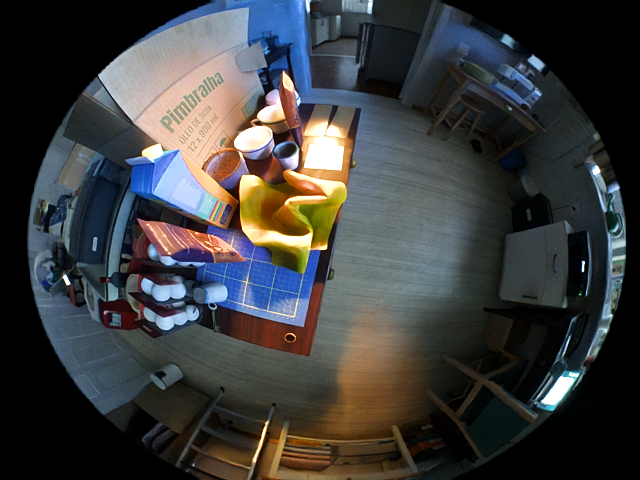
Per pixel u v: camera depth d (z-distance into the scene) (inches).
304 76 38.57
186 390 27.35
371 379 33.36
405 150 42.83
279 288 12.02
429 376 32.81
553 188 23.52
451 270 37.58
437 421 23.16
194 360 33.59
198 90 5.96
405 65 34.29
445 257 38.10
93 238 9.61
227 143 12.13
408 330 35.48
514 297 28.19
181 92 4.90
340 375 33.74
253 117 13.77
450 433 14.51
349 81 49.52
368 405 31.58
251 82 10.11
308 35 38.27
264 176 13.48
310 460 13.83
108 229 12.30
